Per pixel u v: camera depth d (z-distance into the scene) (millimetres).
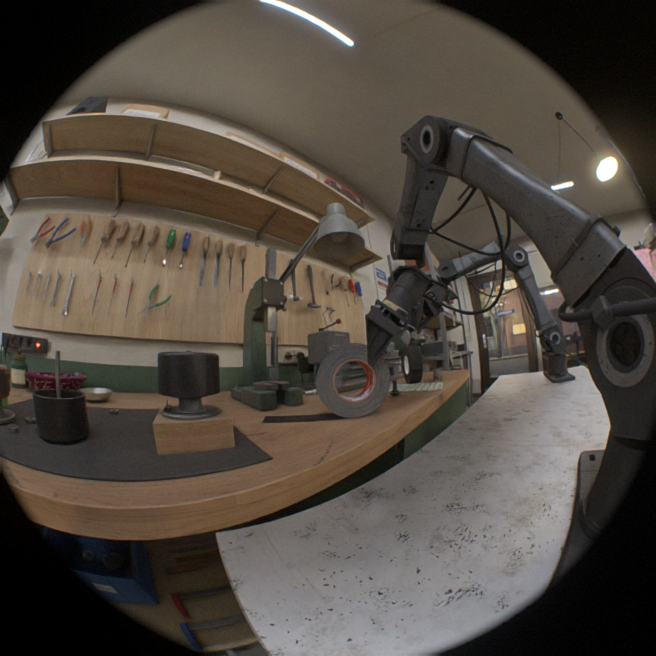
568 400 161
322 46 379
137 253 552
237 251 860
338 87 725
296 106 883
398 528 86
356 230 516
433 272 1551
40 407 62
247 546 73
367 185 1771
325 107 905
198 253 733
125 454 129
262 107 852
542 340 354
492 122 670
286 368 947
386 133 1118
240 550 68
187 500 98
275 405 444
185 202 646
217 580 231
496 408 272
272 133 1113
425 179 222
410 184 243
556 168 686
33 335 215
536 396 249
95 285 429
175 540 351
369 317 354
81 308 385
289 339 982
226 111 814
